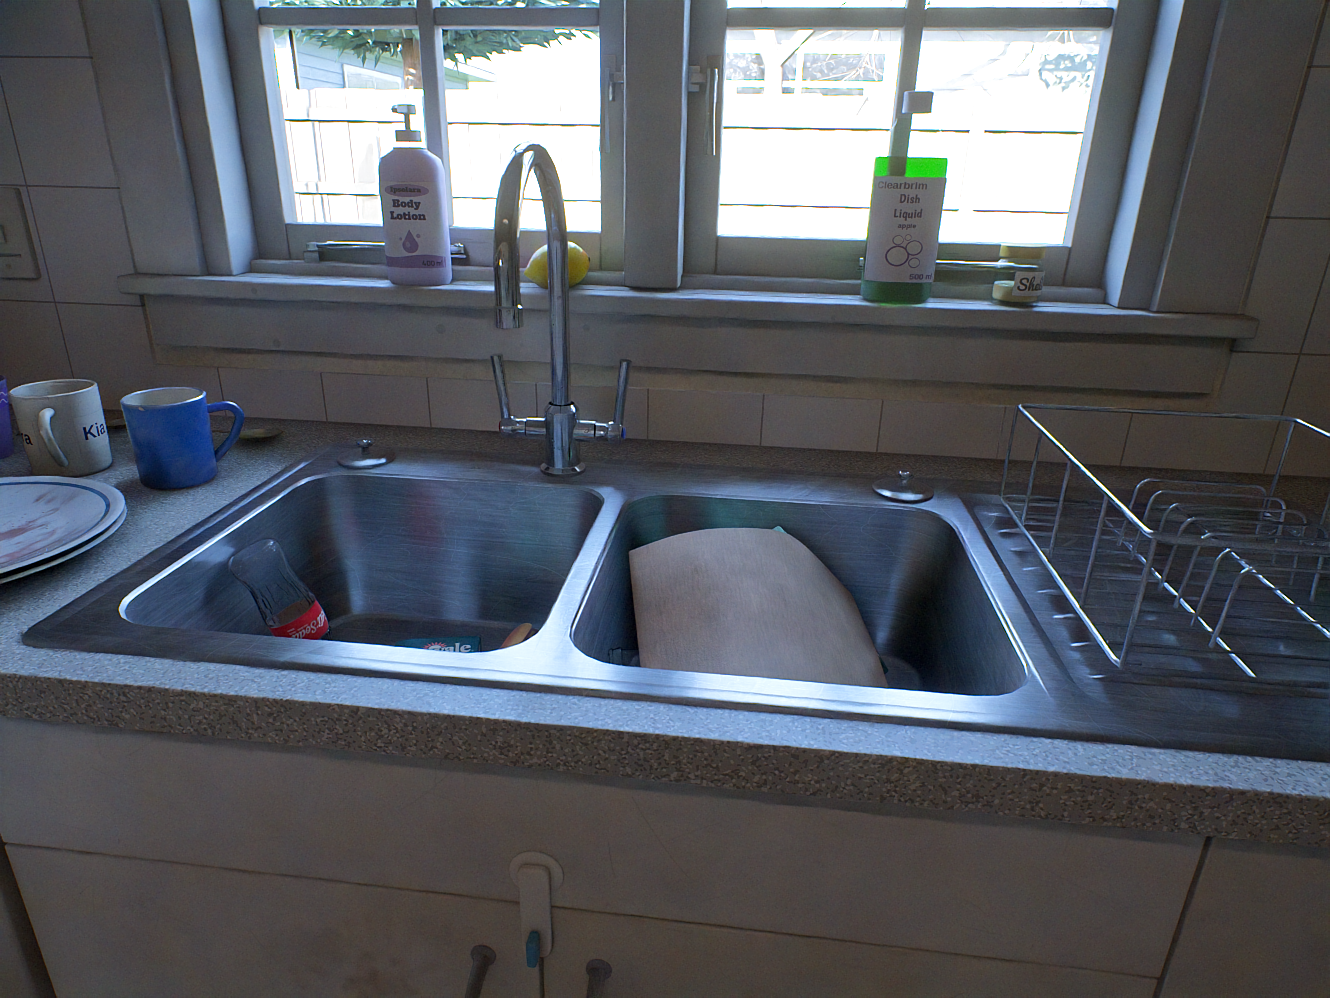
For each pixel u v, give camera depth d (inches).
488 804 23.93
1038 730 21.64
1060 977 23.67
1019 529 34.17
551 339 36.76
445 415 44.95
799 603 30.90
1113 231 40.06
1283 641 26.56
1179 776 20.28
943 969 24.09
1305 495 38.31
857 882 23.32
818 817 22.67
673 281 41.19
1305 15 33.68
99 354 46.14
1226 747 21.15
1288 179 36.17
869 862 23.01
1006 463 35.37
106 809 25.88
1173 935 22.67
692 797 22.94
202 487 36.62
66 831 26.45
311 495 37.92
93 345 45.99
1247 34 34.14
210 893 26.69
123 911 27.50
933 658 34.79
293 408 45.90
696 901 24.30
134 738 24.66
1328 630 27.26
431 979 26.89
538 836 24.14
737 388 42.78
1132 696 23.61
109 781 25.43
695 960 25.16
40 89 41.28
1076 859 22.13
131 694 23.02
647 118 38.64
